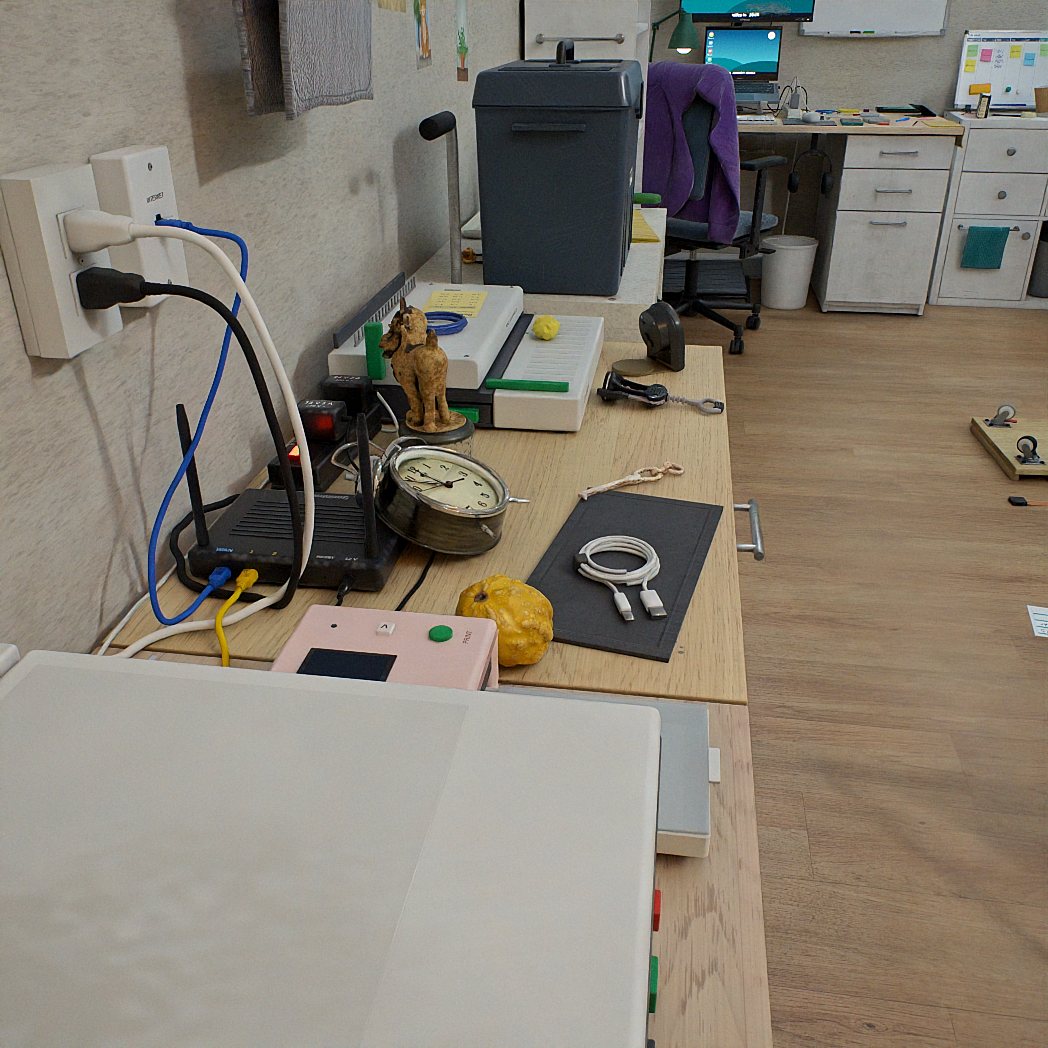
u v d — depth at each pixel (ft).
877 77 14.067
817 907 4.679
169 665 1.437
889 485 8.772
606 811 1.172
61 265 2.171
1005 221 13.366
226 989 0.961
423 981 0.969
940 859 4.937
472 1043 0.910
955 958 4.424
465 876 1.085
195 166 2.953
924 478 8.897
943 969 4.374
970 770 5.508
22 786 1.213
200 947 1.004
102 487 2.578
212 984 0.966
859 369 11.559
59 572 2.418
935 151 12.425
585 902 1.053
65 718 1.329
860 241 13.050
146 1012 0.939
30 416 2.268
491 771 1.234
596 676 2.368
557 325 4.233
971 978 4.333
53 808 1.180
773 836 5.080
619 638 2.486
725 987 1.617
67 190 2.174
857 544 7.818
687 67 10.618
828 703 6.043
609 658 2.433
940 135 12.374
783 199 15.004
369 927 1.025
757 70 13.639
